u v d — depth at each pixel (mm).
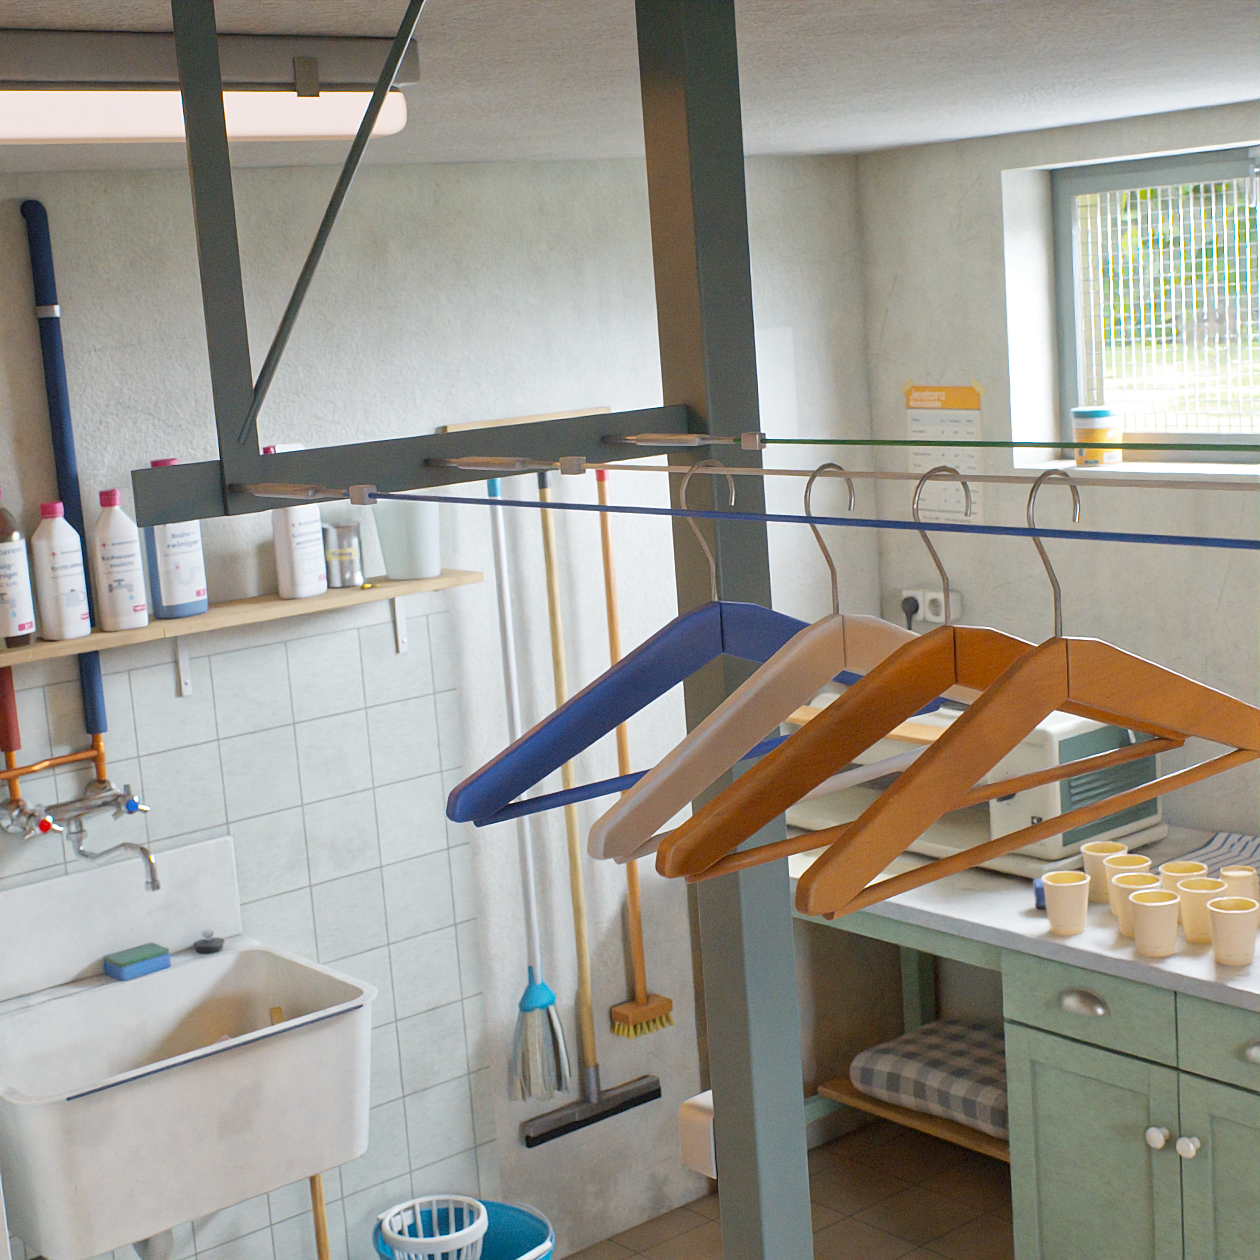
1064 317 4265
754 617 1346
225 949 3543
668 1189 4335
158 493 1422
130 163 3247
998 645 1196
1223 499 3869
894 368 4458
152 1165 3033
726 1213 1856
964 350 4298
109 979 3426
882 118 3455
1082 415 4113
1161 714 1180
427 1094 3917
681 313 1706
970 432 4320
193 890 3554
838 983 4614
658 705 4209
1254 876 3417
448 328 3809
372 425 3722
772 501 4366
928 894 3732
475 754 3926
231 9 1709
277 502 1481
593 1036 4103
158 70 1810
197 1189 3090
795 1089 1830
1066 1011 3480
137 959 3422
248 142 3018
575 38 2071
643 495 4139
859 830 1013
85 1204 2973
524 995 3974
